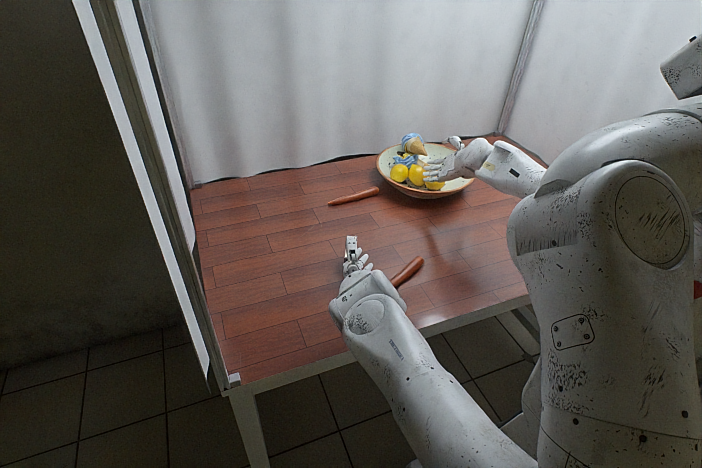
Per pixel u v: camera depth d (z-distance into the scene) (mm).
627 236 281
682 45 1009
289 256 1059
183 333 1834
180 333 1834
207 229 1135
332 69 1257
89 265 1521
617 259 271
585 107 1292
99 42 452
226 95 1176
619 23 1138
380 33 1240
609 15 1153
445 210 1235
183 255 550
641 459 236
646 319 258
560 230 309
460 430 360
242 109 1215
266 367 807
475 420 369
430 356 456
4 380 1638
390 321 486
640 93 1129
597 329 266
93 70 1152
